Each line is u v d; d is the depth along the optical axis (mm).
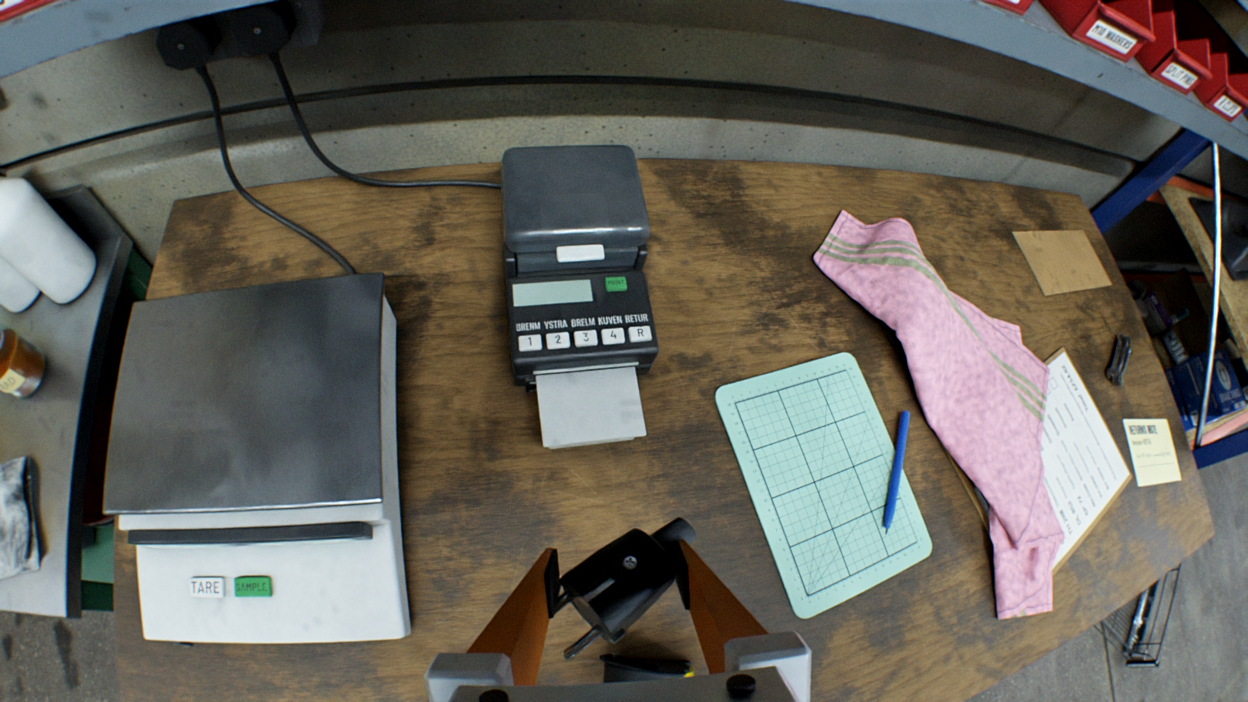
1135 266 1328
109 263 497
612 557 212
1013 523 511
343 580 371
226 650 355
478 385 505
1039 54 332
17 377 377
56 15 154
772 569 489
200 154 482
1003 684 1340
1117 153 782
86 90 344
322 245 521
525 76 531
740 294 604
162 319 371
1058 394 648
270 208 532
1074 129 714
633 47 516
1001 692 1328
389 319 467
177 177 496
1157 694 1395
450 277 543
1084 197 918
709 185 661
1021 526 506
